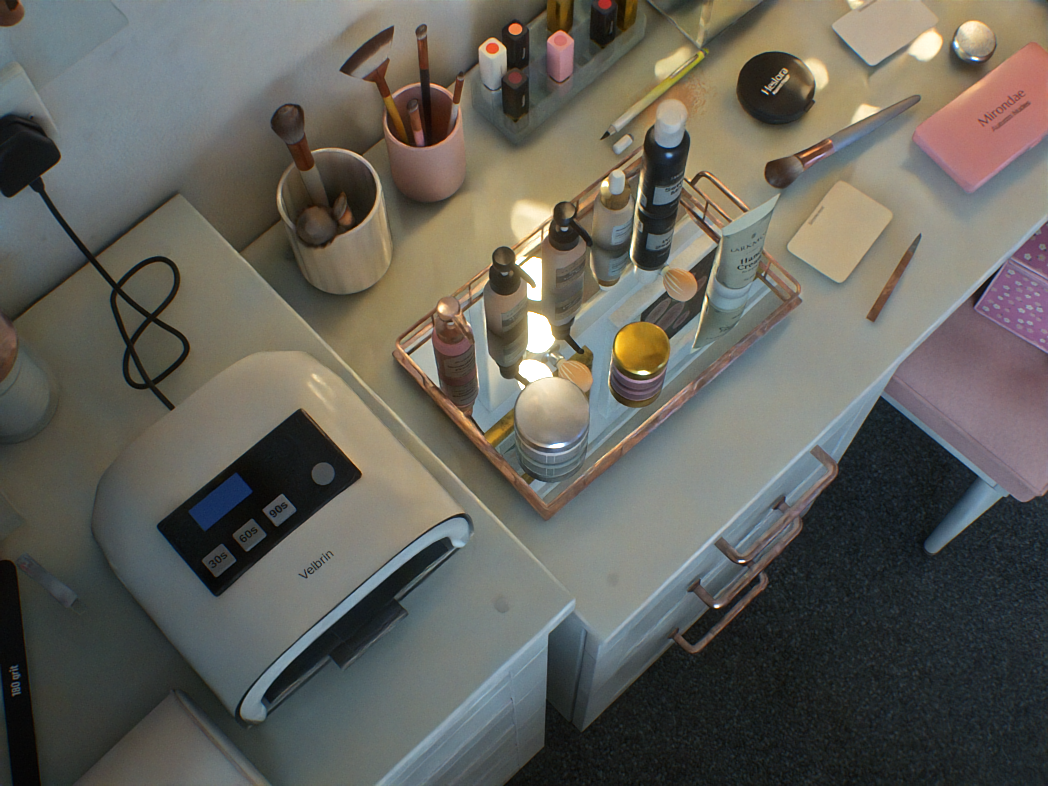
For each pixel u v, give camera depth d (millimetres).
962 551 1909
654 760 1814
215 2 986
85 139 990
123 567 924
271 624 881
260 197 1219
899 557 1908
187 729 897
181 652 922
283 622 881
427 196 1243
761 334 1194
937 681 1845
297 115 1089
